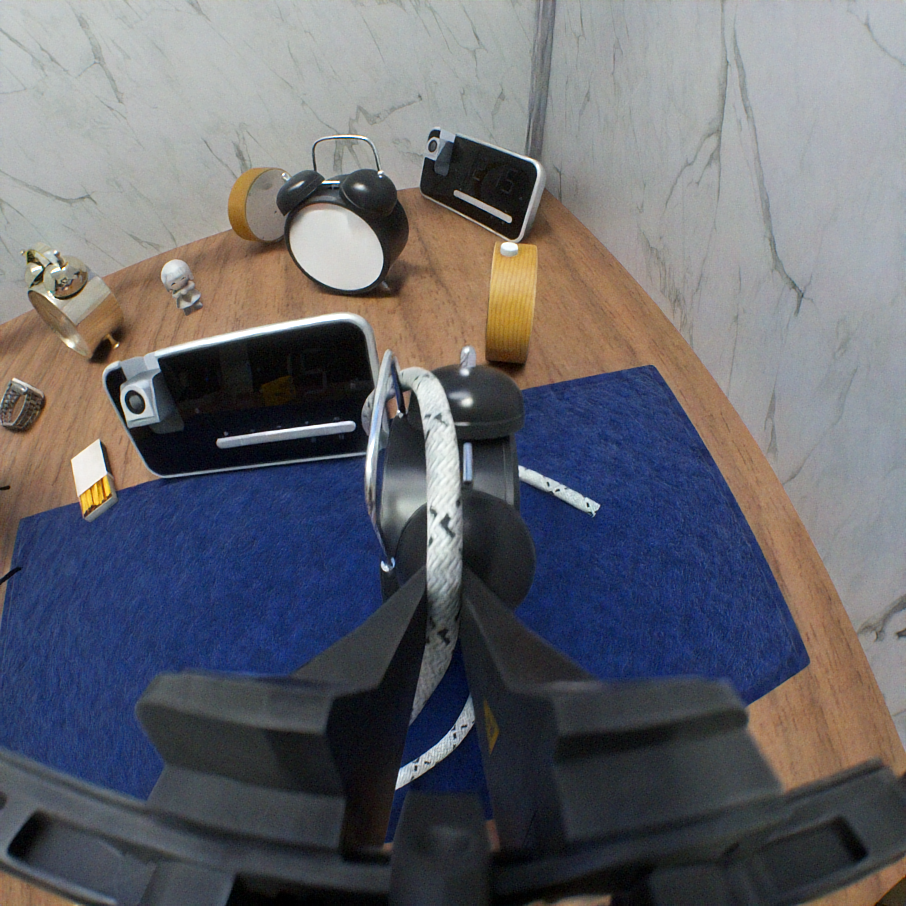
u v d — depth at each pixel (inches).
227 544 10.92
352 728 2.04
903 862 5.42
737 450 12.62
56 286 11.62
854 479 8.91
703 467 12.12
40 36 8.91
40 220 15.18
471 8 14.01
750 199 9.84
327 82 15.77
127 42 10.77
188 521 11.25
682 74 9.91
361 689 2.21
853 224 6.98
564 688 2.28
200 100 14.32
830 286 8.29
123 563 10.45
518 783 2.28
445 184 19.81
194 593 10.12
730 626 9.52
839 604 9.62
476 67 16.81
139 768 7.46
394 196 12.77
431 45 15.36
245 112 15.70
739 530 10.97
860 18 4.50
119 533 10.96
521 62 16.89
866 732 7.51
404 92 17.29
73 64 10.42
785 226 9.02
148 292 18.07
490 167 17.22
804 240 8.58
